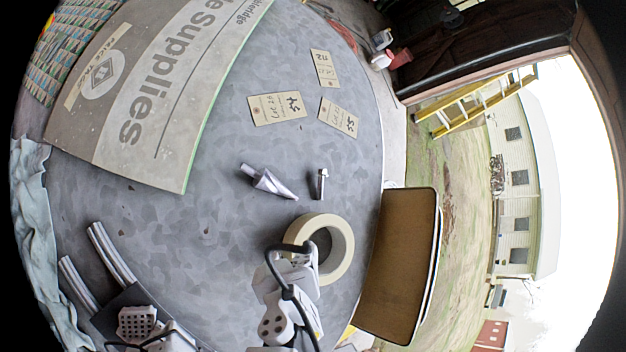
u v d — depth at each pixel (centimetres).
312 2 143.7
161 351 6.6
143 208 16.4
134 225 15.3
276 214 26.6
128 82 13.6
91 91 9.9
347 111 37.3
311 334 9.5
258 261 24.1
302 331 9.9
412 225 36.8
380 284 37.6
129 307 10.4
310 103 32.4
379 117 43.3
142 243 15.6
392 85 192.9
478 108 172.8
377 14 218.9
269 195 26.4
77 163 10.2
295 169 29.3
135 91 14.4
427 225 34.7
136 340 8.2
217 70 20.8
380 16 223.0
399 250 37.2
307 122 31.5
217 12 20.7
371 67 173.5
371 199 38.0
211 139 22.6
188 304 17.3
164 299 15.5
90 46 8.0
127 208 15.1
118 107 13.0
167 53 16.7
